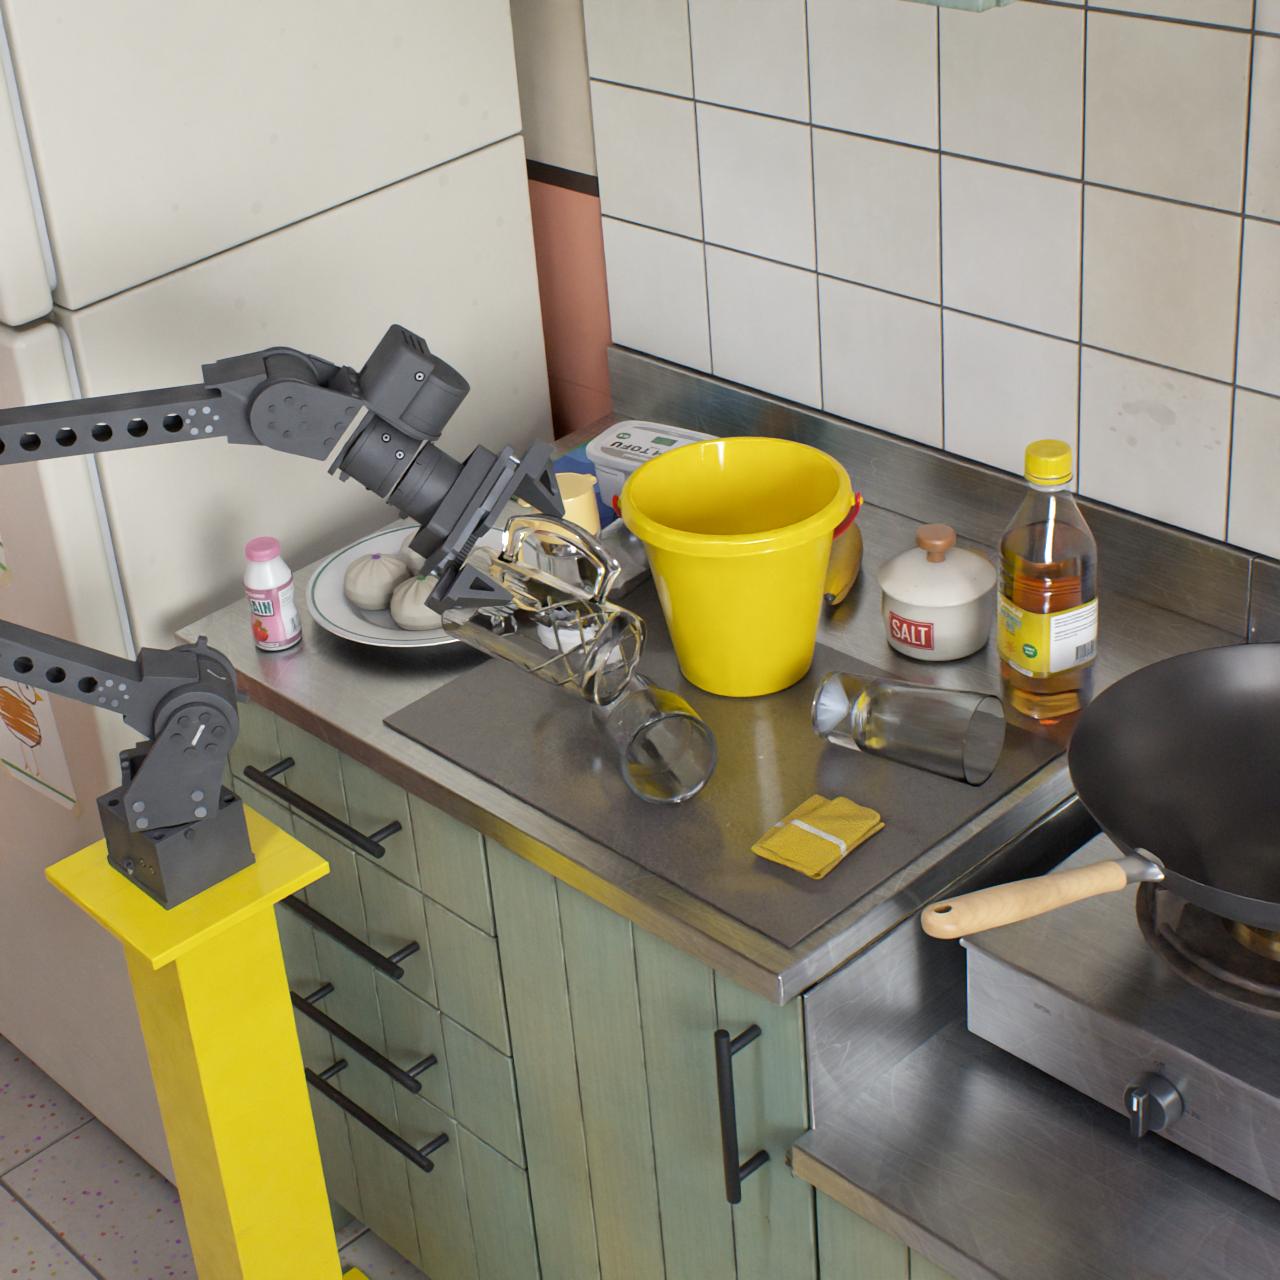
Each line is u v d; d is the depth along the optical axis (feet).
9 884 8.737
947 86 6.523
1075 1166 5.457
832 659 6.585
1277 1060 5.174
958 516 7.118
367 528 7.967
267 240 7.316
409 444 5.719
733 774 6.139
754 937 5.543
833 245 7.115
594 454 7.495
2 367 6.949
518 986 6.542
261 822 6.409
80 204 6.819
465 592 5.703
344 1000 7.481
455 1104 7.149
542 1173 6.877
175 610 7.515
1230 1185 5.344
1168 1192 5.349
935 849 5.760
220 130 7.069
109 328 7.017
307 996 7.462
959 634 6.454
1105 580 6.753
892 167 6.801
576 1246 6.891
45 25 6.565
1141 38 5.962
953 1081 5.762
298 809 6.874
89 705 7.451
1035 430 6.770
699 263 7.627
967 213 6.648
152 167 6.946
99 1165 8.998
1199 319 6.167
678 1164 6.239
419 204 7.684
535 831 6.043
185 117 6.971
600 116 7.725
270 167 7.235
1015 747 6.087
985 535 7.060
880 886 5.656
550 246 8.249
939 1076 5.784
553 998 6.414
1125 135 6.118
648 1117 6.268
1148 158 6.090
